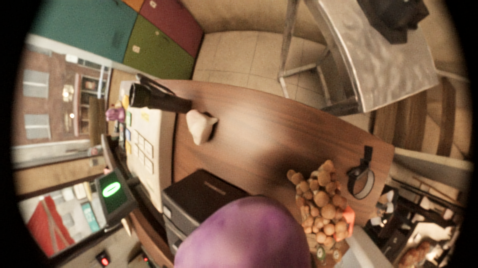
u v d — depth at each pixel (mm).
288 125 177
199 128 174
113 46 334
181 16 757
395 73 91
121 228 738
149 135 212
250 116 196
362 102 136
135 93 102
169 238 138
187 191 150
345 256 707
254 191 203
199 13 856
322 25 171
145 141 209
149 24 515
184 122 246
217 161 223
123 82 440
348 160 143
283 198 186
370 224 387
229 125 209
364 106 134
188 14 819
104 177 174
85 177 384
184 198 134
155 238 174
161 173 228
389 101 107
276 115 182
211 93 218
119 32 333
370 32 103
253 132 196
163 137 219
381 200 360
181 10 719
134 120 247
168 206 121
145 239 179
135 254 880
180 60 1004
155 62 726
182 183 162
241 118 201
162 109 164
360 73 130
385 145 110
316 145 163
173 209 118
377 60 108
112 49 337
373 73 117
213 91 216
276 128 183
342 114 213
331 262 150
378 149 117
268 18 800
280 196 188
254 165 200
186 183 167
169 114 222
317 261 163
